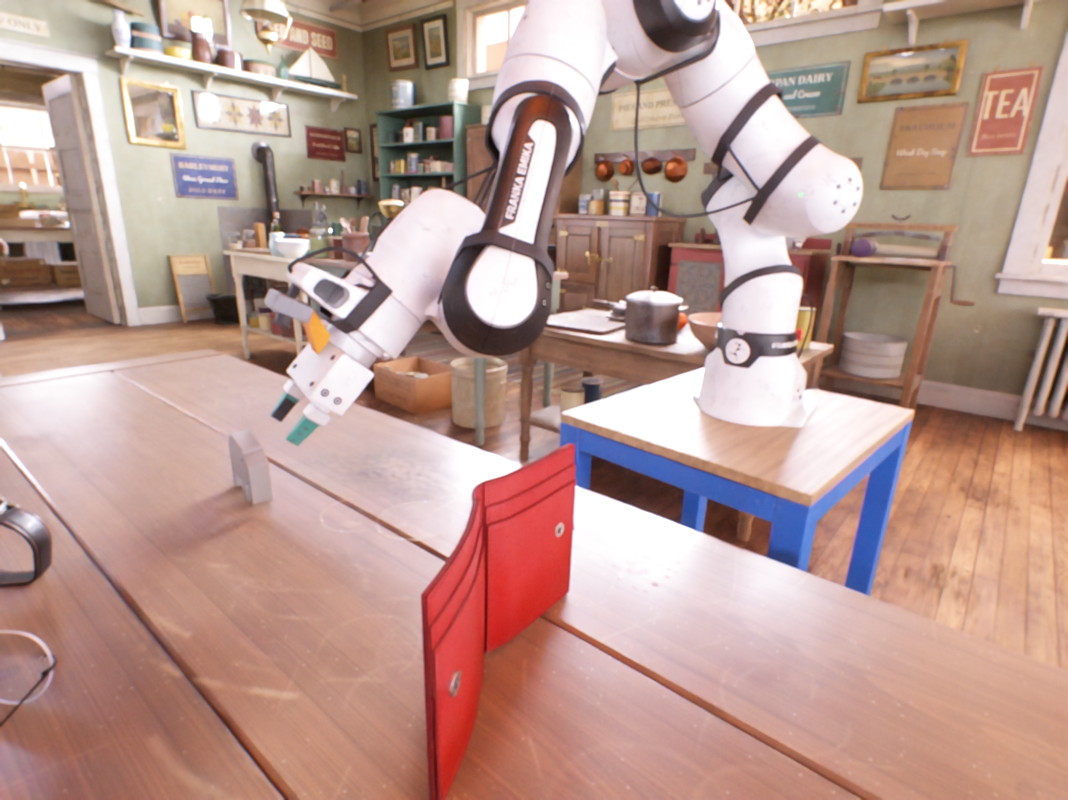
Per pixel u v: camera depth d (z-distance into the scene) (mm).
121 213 4975
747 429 873
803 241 3695
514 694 357
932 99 3319
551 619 427
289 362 4142
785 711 350
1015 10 3027
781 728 338
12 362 3906
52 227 5873
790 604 450
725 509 2218
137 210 5058
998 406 3412
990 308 3351
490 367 3141
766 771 312
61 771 299
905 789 304
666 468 802
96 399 867
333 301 546
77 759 305
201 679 360
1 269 5769
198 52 4938
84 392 898
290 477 636
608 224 4259
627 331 2131
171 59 4773
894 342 3507
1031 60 3029
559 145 548
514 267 511
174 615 415
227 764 305
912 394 3543
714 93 732
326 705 344
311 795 291
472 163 5200
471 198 5294
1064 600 1734
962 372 3500
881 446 877
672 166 4293
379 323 567
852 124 3591
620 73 692
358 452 707
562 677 371
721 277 3867
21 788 289
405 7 5743
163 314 5374
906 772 314
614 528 552
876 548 1042
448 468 671
